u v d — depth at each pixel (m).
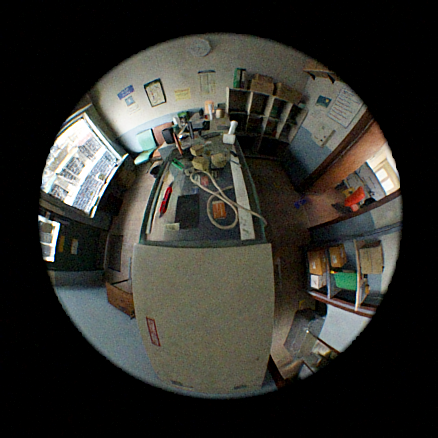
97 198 0.836
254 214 0.330
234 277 0.261
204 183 0.605
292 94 0.493
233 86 0.660
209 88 0.713
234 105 1.005
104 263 0.951
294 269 1.023
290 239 1.200
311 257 0.890
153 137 1.283
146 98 0.602
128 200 1.501
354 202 0.854
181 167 0.424
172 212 1.378
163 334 0.156
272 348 0.493
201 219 0.719
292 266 1.043
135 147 1.457
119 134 0.971
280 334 0.606
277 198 1.475
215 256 0.288
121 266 0.994
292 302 0.822
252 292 0.239
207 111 0.998
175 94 0.715
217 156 0.408
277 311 0.796
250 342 0.153
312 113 0.579
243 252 0.292
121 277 0.918
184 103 0.909
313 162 0.975
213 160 0.419
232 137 0.484
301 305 0.773
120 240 1.165
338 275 0.460
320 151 0.777
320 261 0.734
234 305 0.223
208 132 0.647
